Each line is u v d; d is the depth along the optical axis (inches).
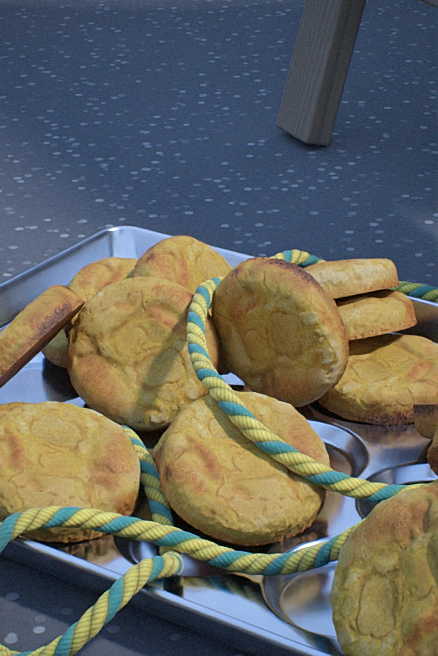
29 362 37.47
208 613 27.21
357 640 26.31
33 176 47.54
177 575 29.05
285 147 49.25
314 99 48.41
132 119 51.63
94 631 27.08
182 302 34.20
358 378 34.43
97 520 29.56
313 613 29.04
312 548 28.48
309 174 47.31
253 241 43.24
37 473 30.71
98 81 54.92
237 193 46.16
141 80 54.94
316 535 30.55
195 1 63.05
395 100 52.73
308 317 33.01
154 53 57.48
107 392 34.12
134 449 31.68
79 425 31.75
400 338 35.76
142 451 32.21
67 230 44.09
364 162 48.06
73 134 50.53
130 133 50.53
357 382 34.31
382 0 62.68
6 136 50.47
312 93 48.48
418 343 35.55
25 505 30.21
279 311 33.33
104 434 31.56
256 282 33.37
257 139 49.88
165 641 28.45
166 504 31.13
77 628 27.06
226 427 31.06
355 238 43.29
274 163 48.12
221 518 29.96
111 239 41.17
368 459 32.88
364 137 49.86
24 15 61.76
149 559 27.95
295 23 60.30
